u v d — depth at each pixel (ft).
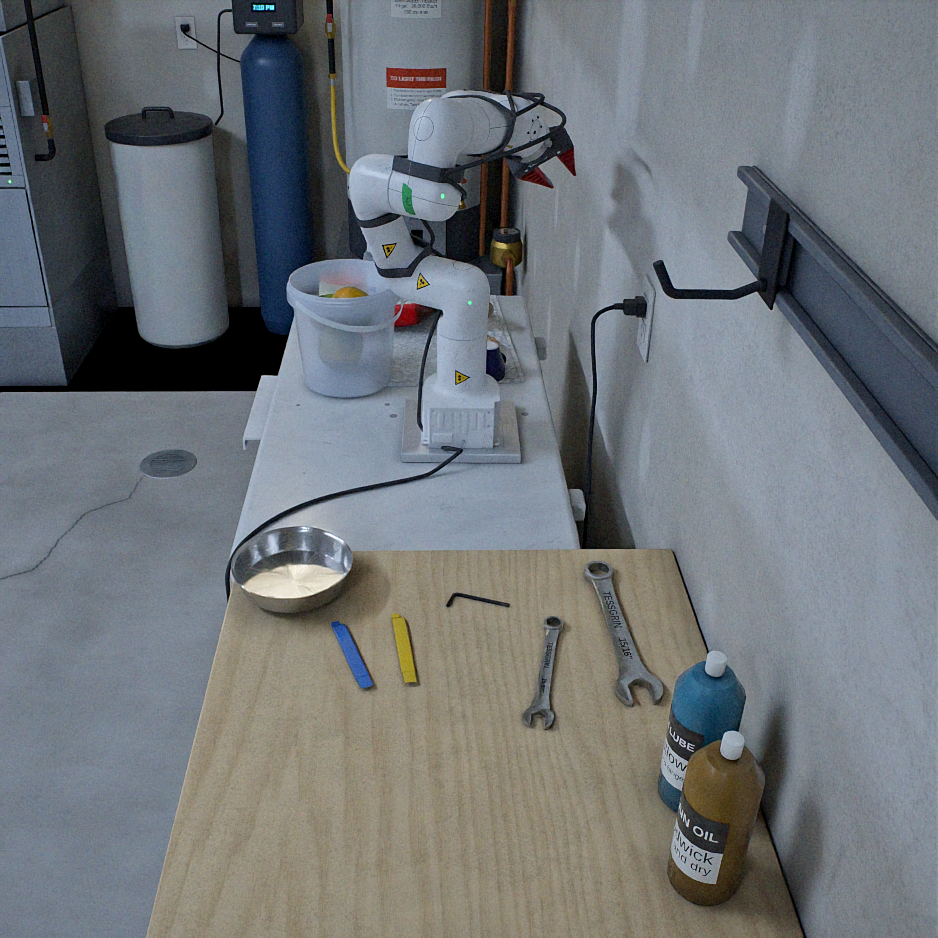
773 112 3.218
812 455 2.919
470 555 4.489
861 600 2.586
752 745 3.454
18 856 6.545
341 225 13.761
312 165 13.328
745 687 3.534
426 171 4.586
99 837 6.696
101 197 13.428
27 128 10.858
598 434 6.544
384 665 3.882
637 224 5.314
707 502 4.018
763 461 3.347
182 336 12.999
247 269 14.030
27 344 11.886
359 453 5.529
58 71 11.769
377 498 5.158
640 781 3.422
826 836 2.800
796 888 3.025
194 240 12.471
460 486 5.269
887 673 2.434
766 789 3.307
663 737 3.594
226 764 3.447
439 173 4.564
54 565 9.195
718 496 3.866
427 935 2.918
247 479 10.495
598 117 6.475
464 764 3.472
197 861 3.112
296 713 3.658
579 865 3.132
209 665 8.136
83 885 6.379
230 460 10.806
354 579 4.327
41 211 11.300
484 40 10.921
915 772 2.286
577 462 7.448
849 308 2.607
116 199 13.451
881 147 2.451
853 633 2.634
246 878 3.066
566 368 8.008
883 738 2.453
